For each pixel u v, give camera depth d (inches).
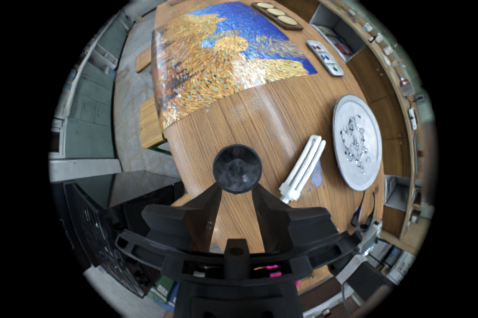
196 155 9.27
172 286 37.37
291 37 9.14
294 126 9.47
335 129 7.93
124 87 41.45
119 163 41.39
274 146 9.46
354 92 9.64
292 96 9.39
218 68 9.03
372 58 13.84
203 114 9.19
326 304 12.45
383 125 24.05
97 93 24.48
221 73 9.06
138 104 42.79
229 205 9.49
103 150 31.80
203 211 2.69
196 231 2.25
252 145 9.40
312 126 9.53
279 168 9.53
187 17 8.32
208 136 9.26
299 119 9.47
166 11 7.75
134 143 43.49
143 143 18.84
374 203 9.51
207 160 9.32
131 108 42.61
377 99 22.06
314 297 23.20
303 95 9.42
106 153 33.73
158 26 8.11
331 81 9.49
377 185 10.21
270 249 2.64
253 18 8.80
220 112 9.23
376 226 8.37
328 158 9.68
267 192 3.67
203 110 9.18
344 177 7.91
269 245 2.75
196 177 9.33
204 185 9.37
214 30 8.74
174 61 8.78
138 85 42.18
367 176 8.73
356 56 19.74
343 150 9.29
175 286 37.65
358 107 8.47
